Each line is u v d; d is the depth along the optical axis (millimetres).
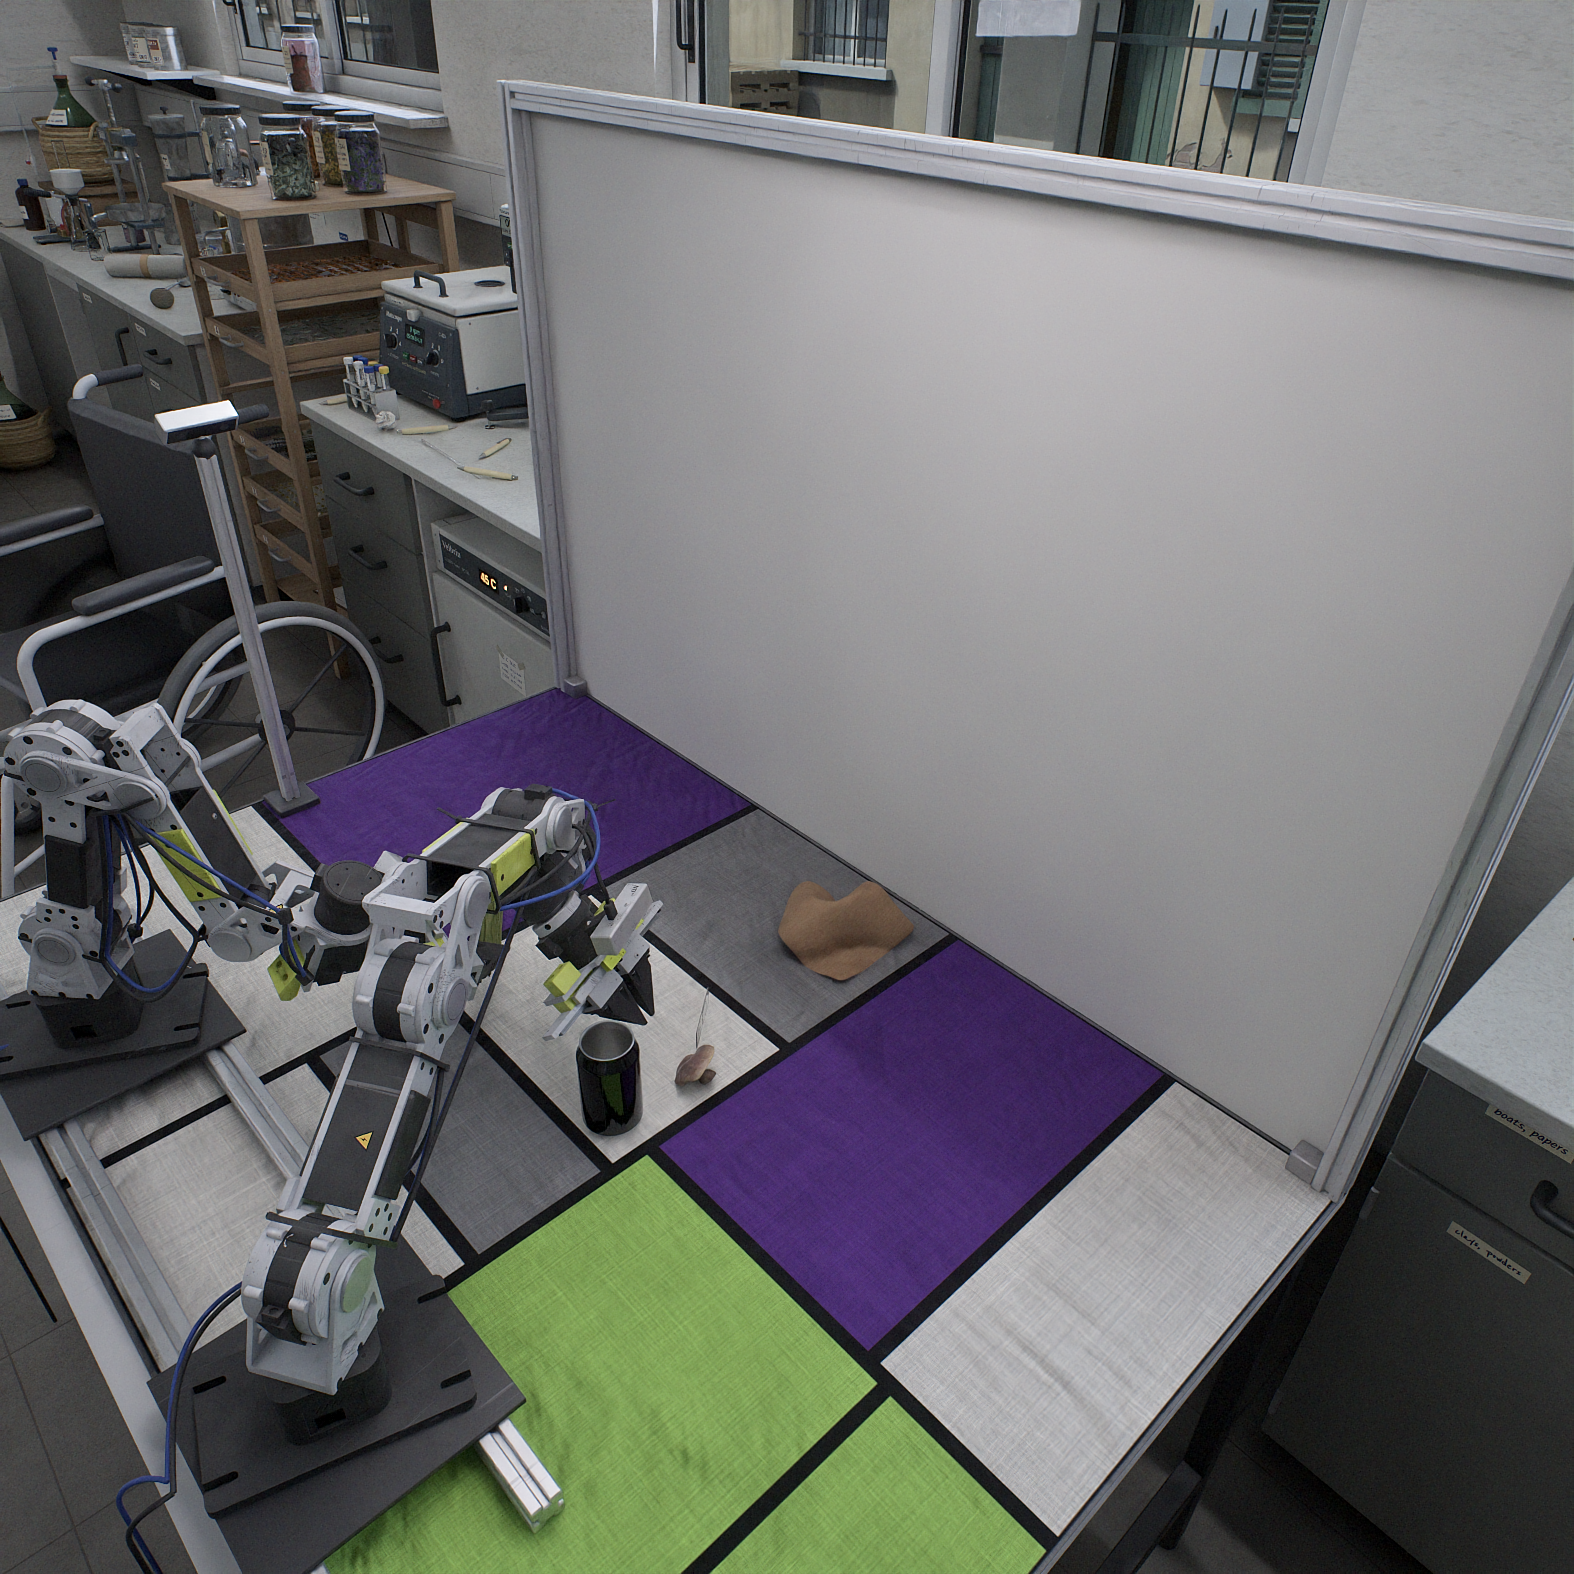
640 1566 933
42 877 2805
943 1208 1212
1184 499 1093
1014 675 1324
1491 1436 1402
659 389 1599
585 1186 1223
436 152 3404
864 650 1491
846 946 1512
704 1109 1310
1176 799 1224
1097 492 1158
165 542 2697
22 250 4466
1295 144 1805
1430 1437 1472
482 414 2903
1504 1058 1230
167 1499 920
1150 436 1095
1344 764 1074
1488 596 933
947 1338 1096
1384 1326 1463
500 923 1390
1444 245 840
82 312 4568
